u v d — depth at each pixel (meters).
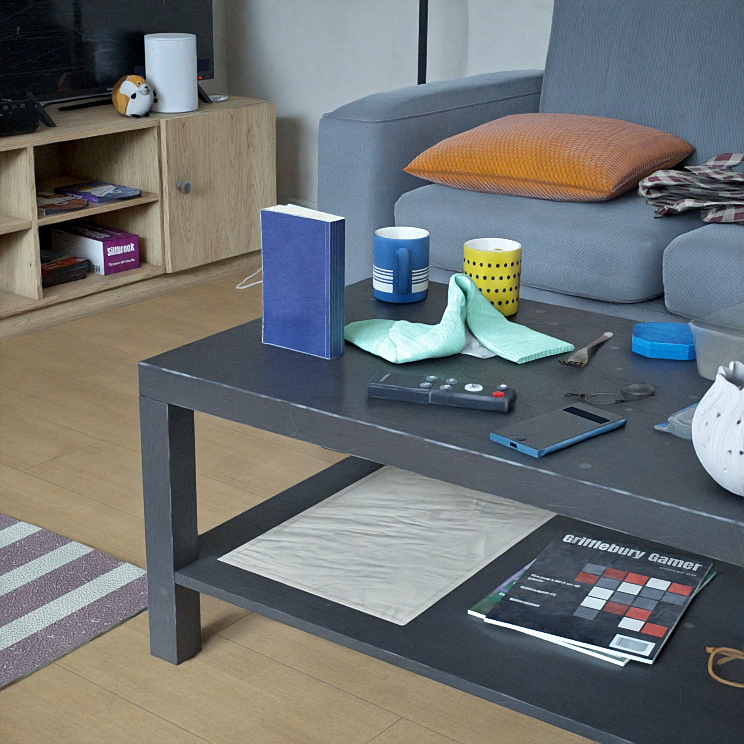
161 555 1.811
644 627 1.667
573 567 1.812
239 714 1.747
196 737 1.699
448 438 1.509
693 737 1.468
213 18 4.009
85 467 2.481
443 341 1.746
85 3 3.334
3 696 1.779
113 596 2.020
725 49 2.760
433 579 1.795
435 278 2.697
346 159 2.714
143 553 2.165
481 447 1.486
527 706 1.527
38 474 2.449
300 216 1.725
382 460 1.551
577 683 1.565
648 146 2.664
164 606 1.834
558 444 1.477
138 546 2.187
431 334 1.753
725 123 2.780
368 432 1.552
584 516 1.415
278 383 1.670
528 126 2.659
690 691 1.553
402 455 1.532
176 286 3.565
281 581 1.785
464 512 1.990
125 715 1.742
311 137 3.962
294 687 1.807
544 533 1.930
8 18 3.170
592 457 1.464
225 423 2.693
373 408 1.594
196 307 3.433
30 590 2.034
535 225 2.505
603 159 2.532
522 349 1.776
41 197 3.311
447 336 1.749
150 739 1.693
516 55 3.478
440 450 1.500
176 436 1.756
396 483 2.084
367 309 1.968
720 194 2.445
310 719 1.738
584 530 1.940
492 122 2.788
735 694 1.548
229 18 4.040
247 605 1.744
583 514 1.415
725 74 2.766
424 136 2.778
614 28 2.896
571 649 1.635
